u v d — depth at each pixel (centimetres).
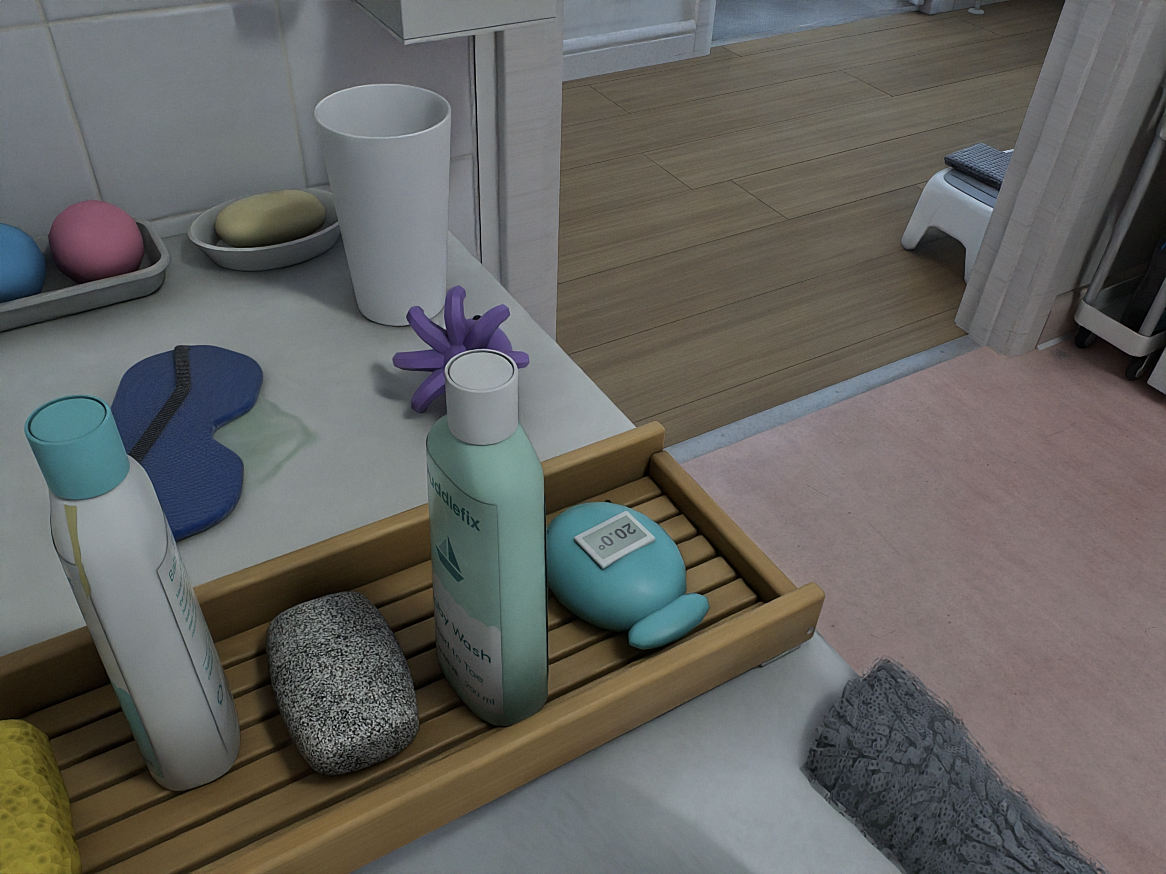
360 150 59.8
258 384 62.8
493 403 34.1
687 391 150.8
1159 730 108.2
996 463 141.0
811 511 132.0
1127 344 151.5
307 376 64.8
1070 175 140.8
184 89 72.2
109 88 69.6
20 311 66.2
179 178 75.9
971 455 142.1
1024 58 269.6
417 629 48.2
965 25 288.9
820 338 163.1
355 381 64.6
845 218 195.3
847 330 165.2
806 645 49.8
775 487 135.3
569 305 167.5
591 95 237.5
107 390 62.9
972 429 146.6
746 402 149.3
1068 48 135.2
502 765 40.8
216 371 63.5
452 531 38.0
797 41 272.5
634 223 190.2
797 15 289.6
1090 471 140.5
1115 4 127.8
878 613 119.2
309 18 73.9
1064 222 145.2
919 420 147.7
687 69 253.0
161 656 36.1
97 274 68.4
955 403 151.3
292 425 61.0
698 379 153.2
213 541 53.5
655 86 243.4
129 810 40.7
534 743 41.1
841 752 43.6
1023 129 145.1
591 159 210.8
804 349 160.5
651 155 213.5
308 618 45.2
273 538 53.8
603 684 42.9
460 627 41.4
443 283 69.9
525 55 83.2
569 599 47.9
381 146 59.5
